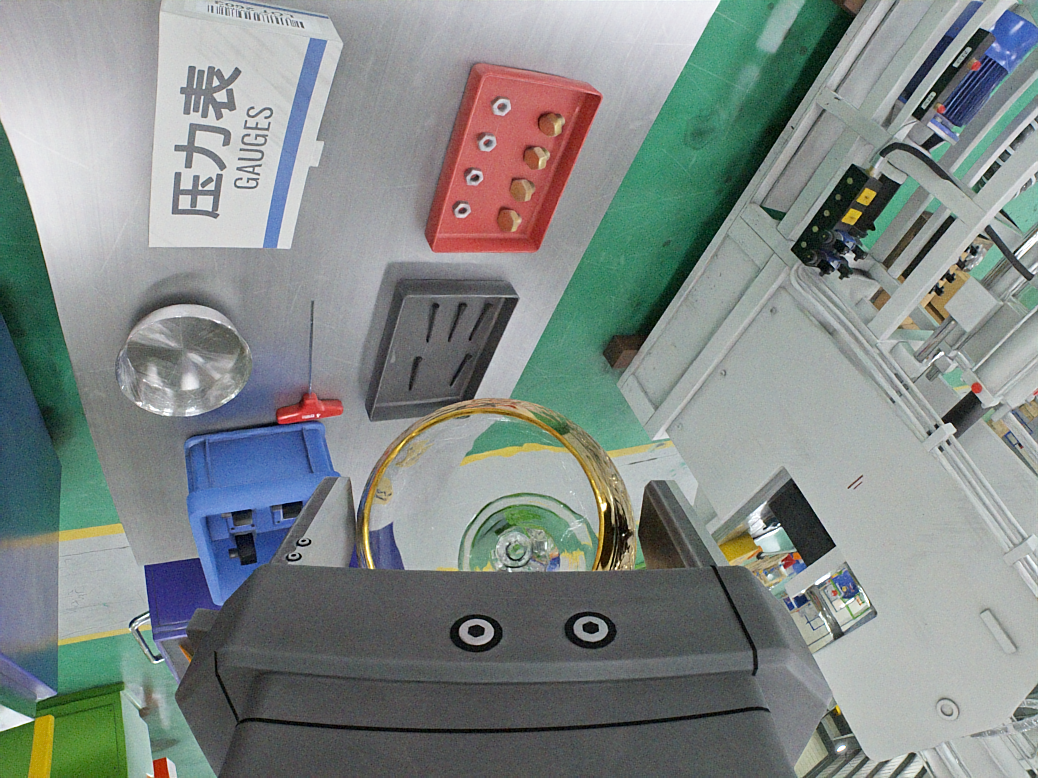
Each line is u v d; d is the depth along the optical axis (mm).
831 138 1727
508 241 647
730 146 1789
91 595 2254
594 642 87
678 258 2169
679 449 2299
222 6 312
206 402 605
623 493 172
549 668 83
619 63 521
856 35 1395
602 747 72
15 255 1059
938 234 1932
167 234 387
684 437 2271
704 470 2196
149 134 384
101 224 419
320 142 392
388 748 70
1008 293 1448
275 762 66
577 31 476
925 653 1453
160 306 517
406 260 622
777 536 8484
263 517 875
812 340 1749
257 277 550
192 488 656
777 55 1528
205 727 87
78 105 341
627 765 70
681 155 1746
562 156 584
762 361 1925
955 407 1620
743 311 1930
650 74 545
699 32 518
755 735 73
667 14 489
